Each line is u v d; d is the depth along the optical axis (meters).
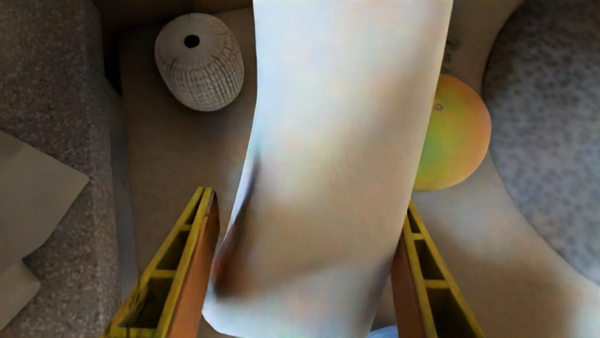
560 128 0.439
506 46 0.472
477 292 0.392
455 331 0.101
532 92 0.453
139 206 0.423
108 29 0.489
